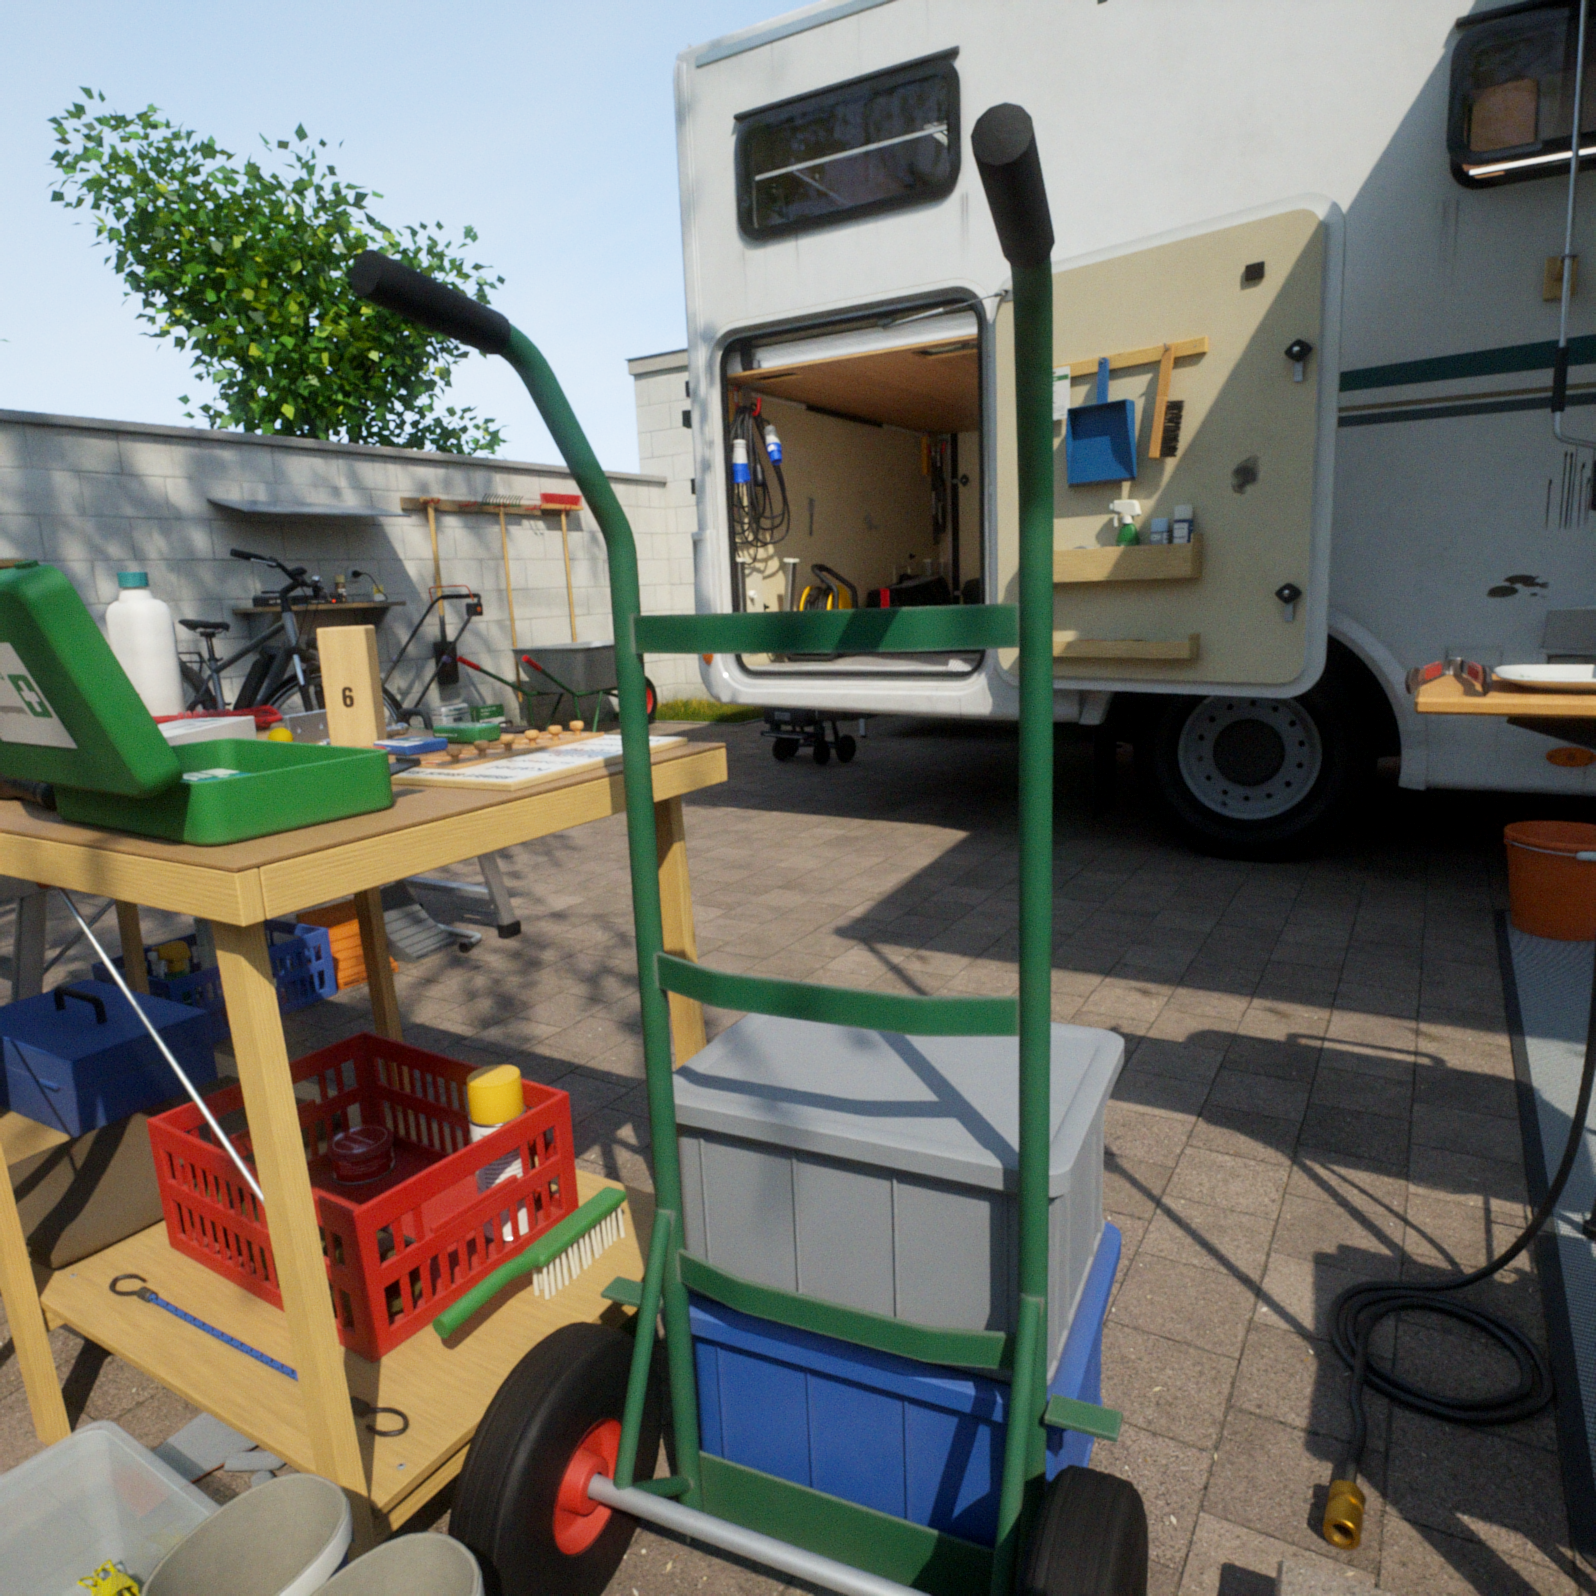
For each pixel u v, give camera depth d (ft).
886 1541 3.293
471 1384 3.440
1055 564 10.689
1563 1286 4.519
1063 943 9.152
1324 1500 3.544
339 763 2.877
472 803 3.074
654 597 27.942
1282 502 9.244
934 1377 3.147
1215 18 9.680
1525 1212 5.072
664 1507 3.090
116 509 16.472
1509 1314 4.385
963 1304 3.110
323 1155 4.780
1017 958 8.830
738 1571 3.383
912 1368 3.188
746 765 19.118
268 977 2.689
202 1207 4.013
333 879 2.647
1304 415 8.995
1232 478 9.516
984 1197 3.012
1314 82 9.392
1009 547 11.299
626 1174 5.772
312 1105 4.716
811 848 12.836
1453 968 8.188
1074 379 10.444
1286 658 9.443
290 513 18.994
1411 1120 5.980
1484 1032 7.050
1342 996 7.754
